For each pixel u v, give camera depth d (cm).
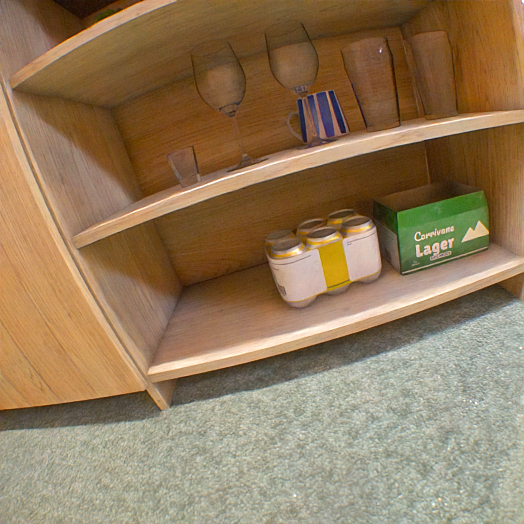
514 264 41.3
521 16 24.4
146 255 60.7
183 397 52.0
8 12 26.2
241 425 42.7
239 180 35.1
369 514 25.3
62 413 55.2
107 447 44.0
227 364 46.1
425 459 28.7
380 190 68.7
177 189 47.5
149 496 33.9
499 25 28.1
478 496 22.1
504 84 33.0
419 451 29.9
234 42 44.8
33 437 49.3
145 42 33.5
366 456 32.0
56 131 37.3
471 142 46.7
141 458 40.6
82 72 34.1
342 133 51.4
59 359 42.3
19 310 38.2
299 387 46.6
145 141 61.9
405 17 46.1
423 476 26.9
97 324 39.5
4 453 45.6
